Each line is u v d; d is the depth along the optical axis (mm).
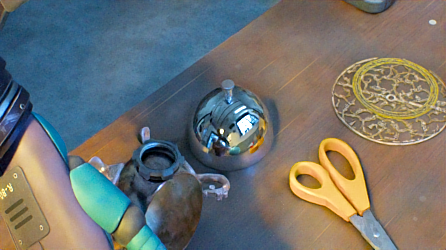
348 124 725
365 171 678
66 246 397
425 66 788
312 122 733
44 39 2521
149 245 409
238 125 680
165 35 2488
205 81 795
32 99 2277
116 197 408
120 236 407
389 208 642
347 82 775
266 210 651
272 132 711
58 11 2650
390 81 773
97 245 399
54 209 395
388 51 812
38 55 2452
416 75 774
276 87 779
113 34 2515
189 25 2523
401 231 622
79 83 2321
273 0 2605
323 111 745
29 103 412
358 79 776
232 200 662
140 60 2391
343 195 653
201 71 809
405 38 828
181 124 745
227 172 689
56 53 2454
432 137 704
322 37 841
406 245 611
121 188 570
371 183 666
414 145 699
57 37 2525
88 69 2374
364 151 698
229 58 823
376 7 863
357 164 667
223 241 628
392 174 673
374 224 618
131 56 2411
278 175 682
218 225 641
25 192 397
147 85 2289
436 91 753
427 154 689
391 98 752
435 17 855
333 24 859
